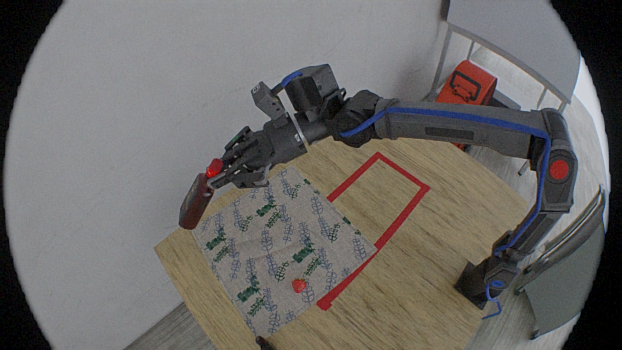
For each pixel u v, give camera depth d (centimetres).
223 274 51.4
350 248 54.5
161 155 66.4
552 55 85.4
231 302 47.8
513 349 87.0
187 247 55.3
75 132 41.3
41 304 41.6
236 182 39.1
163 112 59.3
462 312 43.4
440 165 67.7
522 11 85.1
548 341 78.0
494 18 108.1
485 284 37.8
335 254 53.8
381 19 101.9
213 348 104.7
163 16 43.0
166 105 58.8
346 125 33.6
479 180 64.1
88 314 67.1
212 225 58.7
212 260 53.4
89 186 51.3
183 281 50.3
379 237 55.8
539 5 66.6
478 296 44.0
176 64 53.9
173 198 78.9
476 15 117.6
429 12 130.6
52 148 37.1
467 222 56.4
